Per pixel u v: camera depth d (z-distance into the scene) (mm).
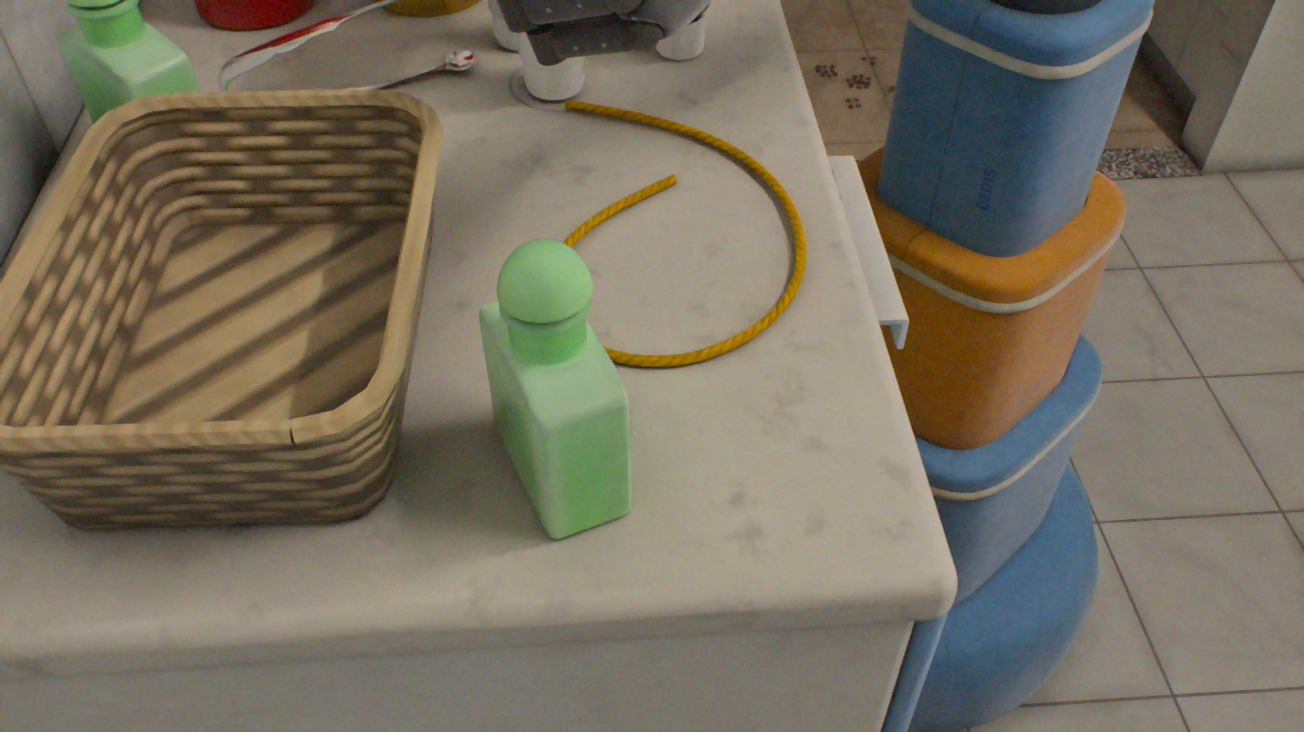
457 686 469
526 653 454
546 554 441
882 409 496
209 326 525
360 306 535
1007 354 1176
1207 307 2124
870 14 2916
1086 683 1575
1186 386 1979
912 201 1166
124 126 532
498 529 449
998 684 1448
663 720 504
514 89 680
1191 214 2325
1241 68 2260
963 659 1421
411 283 444
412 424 489
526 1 479
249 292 542
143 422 483
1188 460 1860
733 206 599
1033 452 1290
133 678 445
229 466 407
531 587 430
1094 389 1358
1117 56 1028
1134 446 1882
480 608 425
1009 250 1130
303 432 390
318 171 562
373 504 449
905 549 443
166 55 566
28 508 457
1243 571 1707
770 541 446
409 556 440
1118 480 1830
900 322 629
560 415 397
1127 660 1600
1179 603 1667
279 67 697
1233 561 1720
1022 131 1030
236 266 556
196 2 727
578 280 388
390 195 571
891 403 499
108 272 508
